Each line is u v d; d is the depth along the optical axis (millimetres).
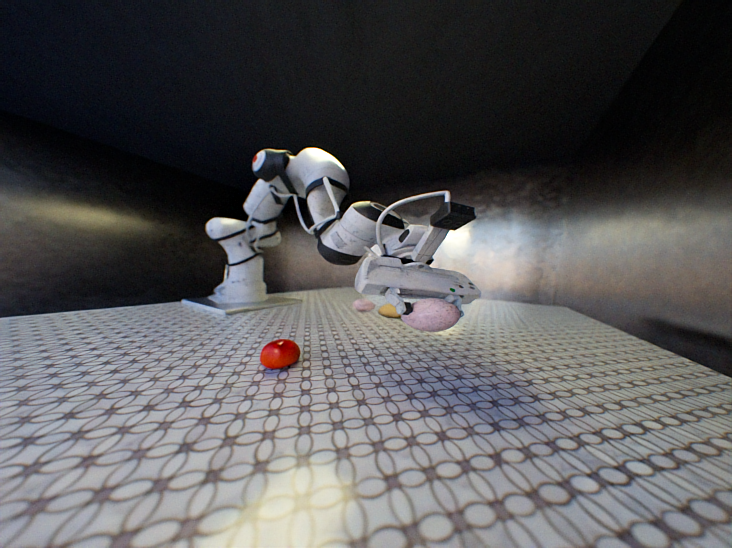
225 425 197
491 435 199
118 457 161
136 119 1571
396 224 384
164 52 1056
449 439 192
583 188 1498
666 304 664
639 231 839
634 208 890
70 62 1132
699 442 201
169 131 1699
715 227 546
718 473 169
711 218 560
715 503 146
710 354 517
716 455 187
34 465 152
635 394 281
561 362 377
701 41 667
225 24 920
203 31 952
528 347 449
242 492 140
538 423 218
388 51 1004
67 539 113
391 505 136
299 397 244
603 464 173
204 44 1008
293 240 3542
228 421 202
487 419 220
